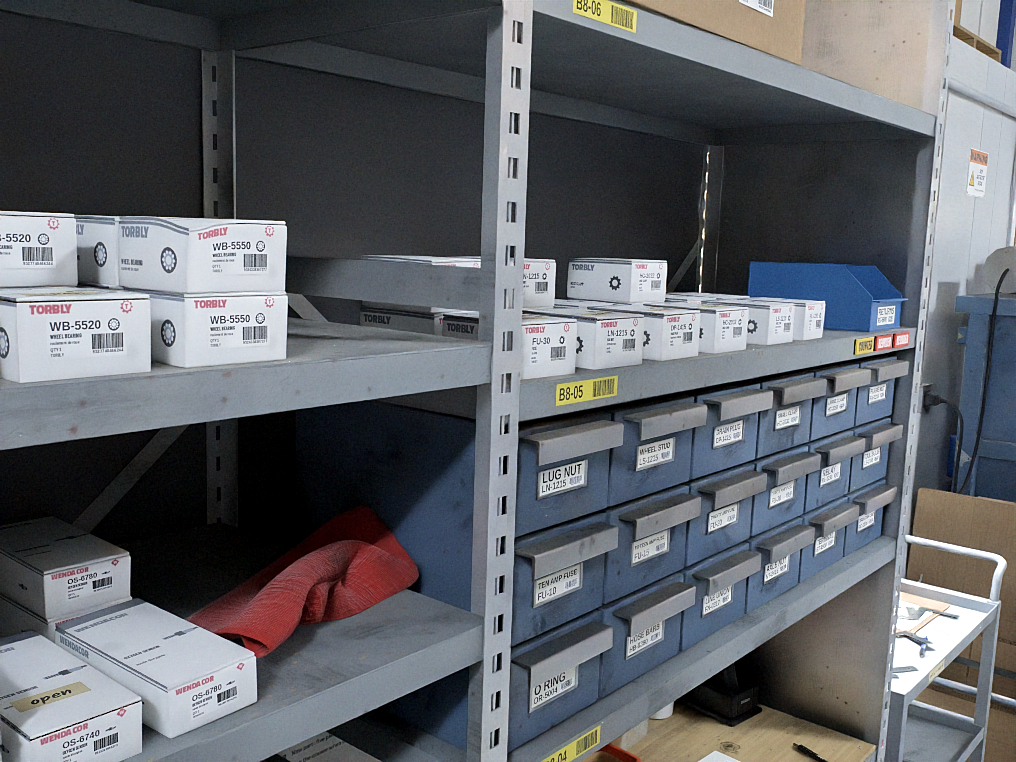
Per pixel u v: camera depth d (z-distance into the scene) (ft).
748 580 4.546
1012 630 11.158
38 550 2.714
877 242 5.878
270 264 2.291
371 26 3.109
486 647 2.979
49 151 3.276
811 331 4.748
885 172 5.811
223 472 3.893
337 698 2.550
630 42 3.223
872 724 6.157
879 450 5.677
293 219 4.064
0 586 2.747
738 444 4.296
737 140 6.375
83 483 3.504
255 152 3.886
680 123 6.131
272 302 2.300
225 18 3.582
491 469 2.897
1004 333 11.651
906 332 5.550
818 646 6.354
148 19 3.409
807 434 4.862
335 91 4.151
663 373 3.607
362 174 4.317
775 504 4.652
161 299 2.187
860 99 4.698
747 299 4.828
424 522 3.332
